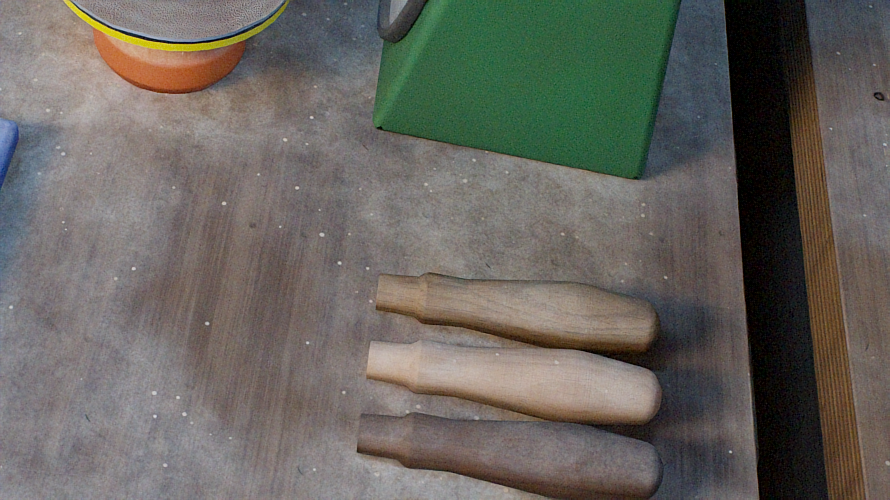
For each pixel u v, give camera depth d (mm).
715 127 776
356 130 737
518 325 651
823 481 693
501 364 628
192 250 674
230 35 683
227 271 670
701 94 791
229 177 705
